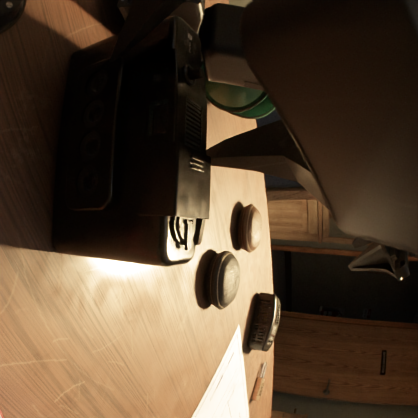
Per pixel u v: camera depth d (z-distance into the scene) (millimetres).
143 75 144
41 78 158
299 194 879
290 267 4825
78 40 176
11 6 113
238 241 461
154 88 141
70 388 198
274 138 147
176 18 136
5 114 142
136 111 146
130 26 115
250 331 571
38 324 175
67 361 196
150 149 142
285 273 4938
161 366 304
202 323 381
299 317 3350
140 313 268
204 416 419
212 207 381
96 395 222
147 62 142
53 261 184
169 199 138
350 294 4542
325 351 2829
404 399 2025
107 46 156
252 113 350
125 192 151
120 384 247
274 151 139
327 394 2420
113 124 147
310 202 2077
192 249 166
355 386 2375
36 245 172
